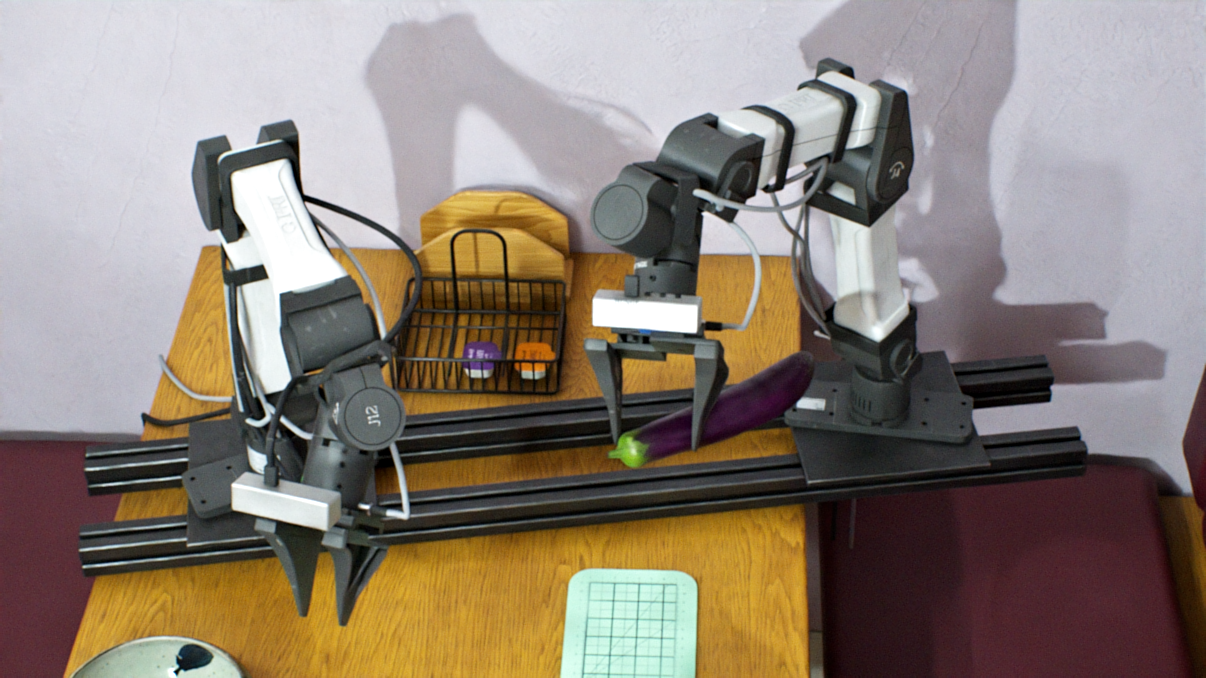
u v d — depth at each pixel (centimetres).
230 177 208.8
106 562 238.0
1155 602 275.1
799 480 243.1
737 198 200.2
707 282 276.6
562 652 229.1
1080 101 265.5
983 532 285.2
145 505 247.2
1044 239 278.0
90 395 301.6
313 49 266.5
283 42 266.1
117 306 292.0
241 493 191.4
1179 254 278.3
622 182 195.7
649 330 196.7
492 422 250.6
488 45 264.9
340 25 264.3
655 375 262.9
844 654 269.2
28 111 274.0
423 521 239.8
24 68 270.3
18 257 287.9
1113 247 278.2
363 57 266.8
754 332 268.8
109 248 286.2
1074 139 268.8
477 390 260.4
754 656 228.3
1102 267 280.1
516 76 267.3
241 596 236.1
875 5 259.0
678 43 263.4
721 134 201.5
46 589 280.6
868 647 270.1
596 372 200.4
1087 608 274.7
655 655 228.1
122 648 220.6
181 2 263.5
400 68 267.5
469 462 251.7
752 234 279.7
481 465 251.2
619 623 231.6
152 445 248.6
